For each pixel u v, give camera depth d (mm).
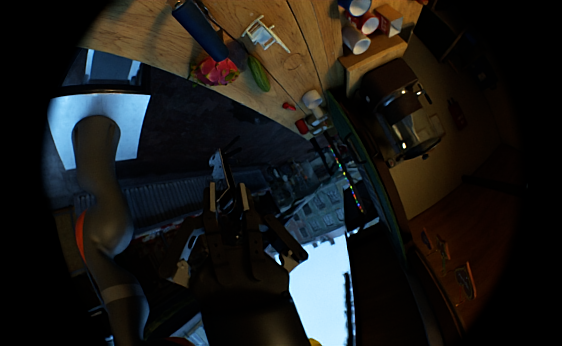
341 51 435
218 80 265
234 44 269
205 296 78
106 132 279
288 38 314
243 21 218
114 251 226
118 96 261
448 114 965
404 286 763
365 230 1595
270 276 108
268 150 4729
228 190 162
